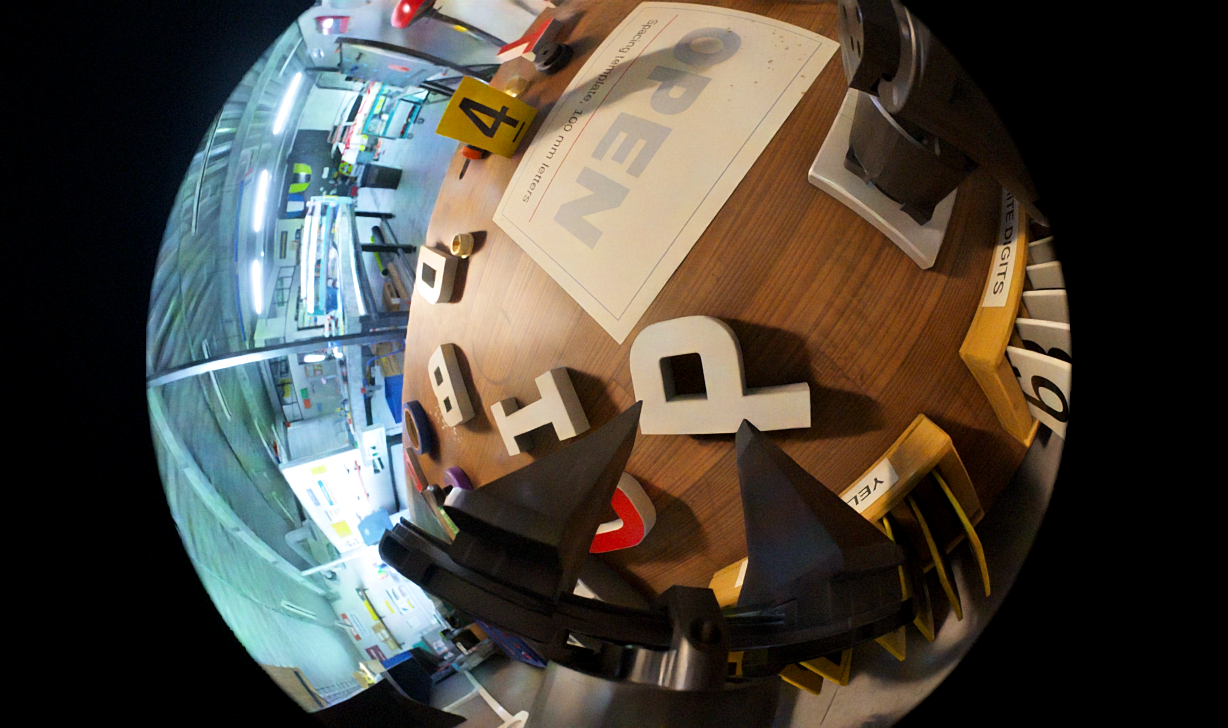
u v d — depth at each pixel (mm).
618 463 88
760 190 129
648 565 210
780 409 126
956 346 73
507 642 505
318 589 2703
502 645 531
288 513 3091
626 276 186
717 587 150
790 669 58
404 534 60
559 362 231
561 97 191
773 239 131
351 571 4398
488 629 557
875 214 86
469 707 324
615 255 188
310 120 3469
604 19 147
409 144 2777
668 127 149
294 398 6806
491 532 50
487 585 54
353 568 4519
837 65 69
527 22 707
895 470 87
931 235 68
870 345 109
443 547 61
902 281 92
